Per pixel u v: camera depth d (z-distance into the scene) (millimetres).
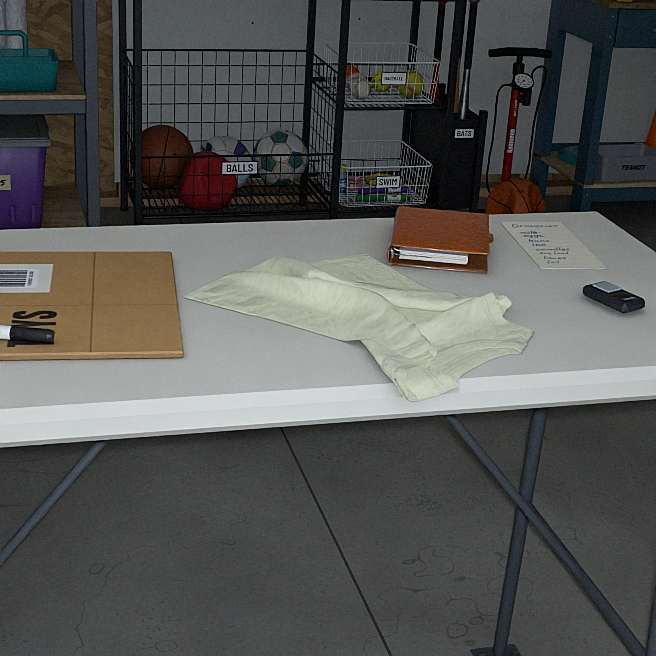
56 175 4671
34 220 4052
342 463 2973
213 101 4607
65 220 4201
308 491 2845
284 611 2422
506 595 2248
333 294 1576
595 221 1992
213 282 1648
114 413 1314
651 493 2921
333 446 3048
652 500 2891
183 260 1725
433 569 2582
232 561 2569
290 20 4561
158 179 4421
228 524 2698
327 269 1716
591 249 1863
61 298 1550
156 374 1385
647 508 2857
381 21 4650
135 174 4147
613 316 1619
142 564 2542
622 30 4380
